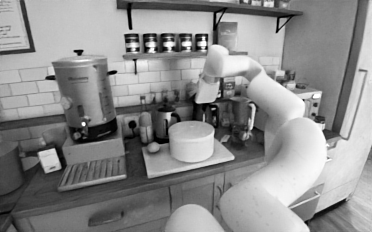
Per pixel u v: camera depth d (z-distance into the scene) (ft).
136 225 2.949
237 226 0.945
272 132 1.723
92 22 3.542
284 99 1.520
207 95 2.578
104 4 3.503
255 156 3.278
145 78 4.229
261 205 0.919
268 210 0.885
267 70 5.262
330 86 4.079
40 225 2.392
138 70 4.120
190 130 3.160
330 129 4.230
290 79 4.523
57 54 3.525
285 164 1.125
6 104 3.473
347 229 4.797
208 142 3.009
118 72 3.996
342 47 3.679
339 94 3.916
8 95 3.437
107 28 3.665
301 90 4.207
